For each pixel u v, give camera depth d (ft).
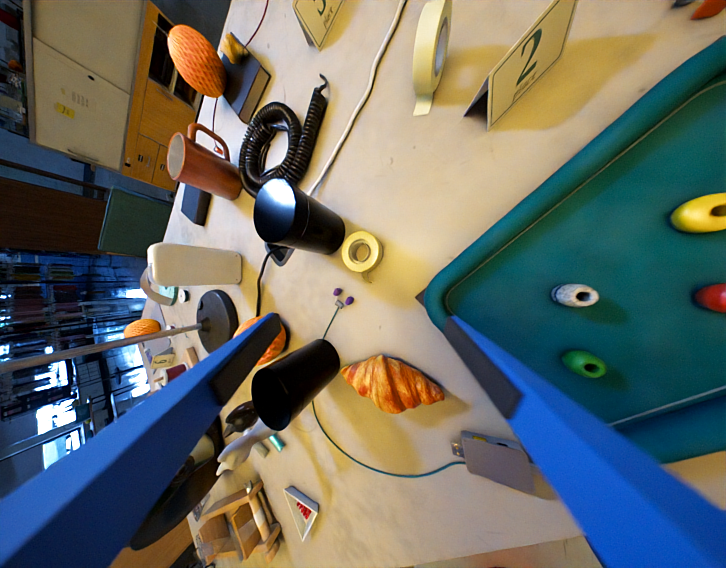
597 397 0.439
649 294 0.398
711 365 0.363
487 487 0.574
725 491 0.374
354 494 0.822
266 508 1.154
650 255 0.396
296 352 0.727
